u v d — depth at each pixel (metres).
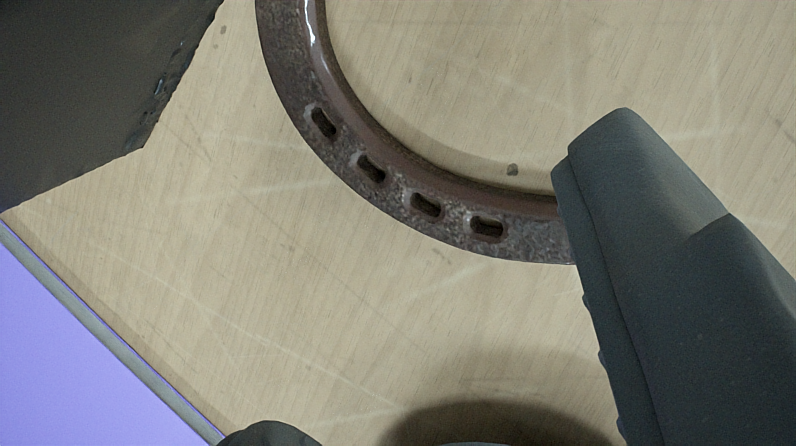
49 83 0.240
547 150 0.264
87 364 0.380
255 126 0.307
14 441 0.431
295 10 0.274
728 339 0.061
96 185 0.352
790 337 0.057
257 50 0.296
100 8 0.234
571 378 0.288
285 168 0.308
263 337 0.341
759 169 0.238
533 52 0.255
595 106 0.253
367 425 0.334
